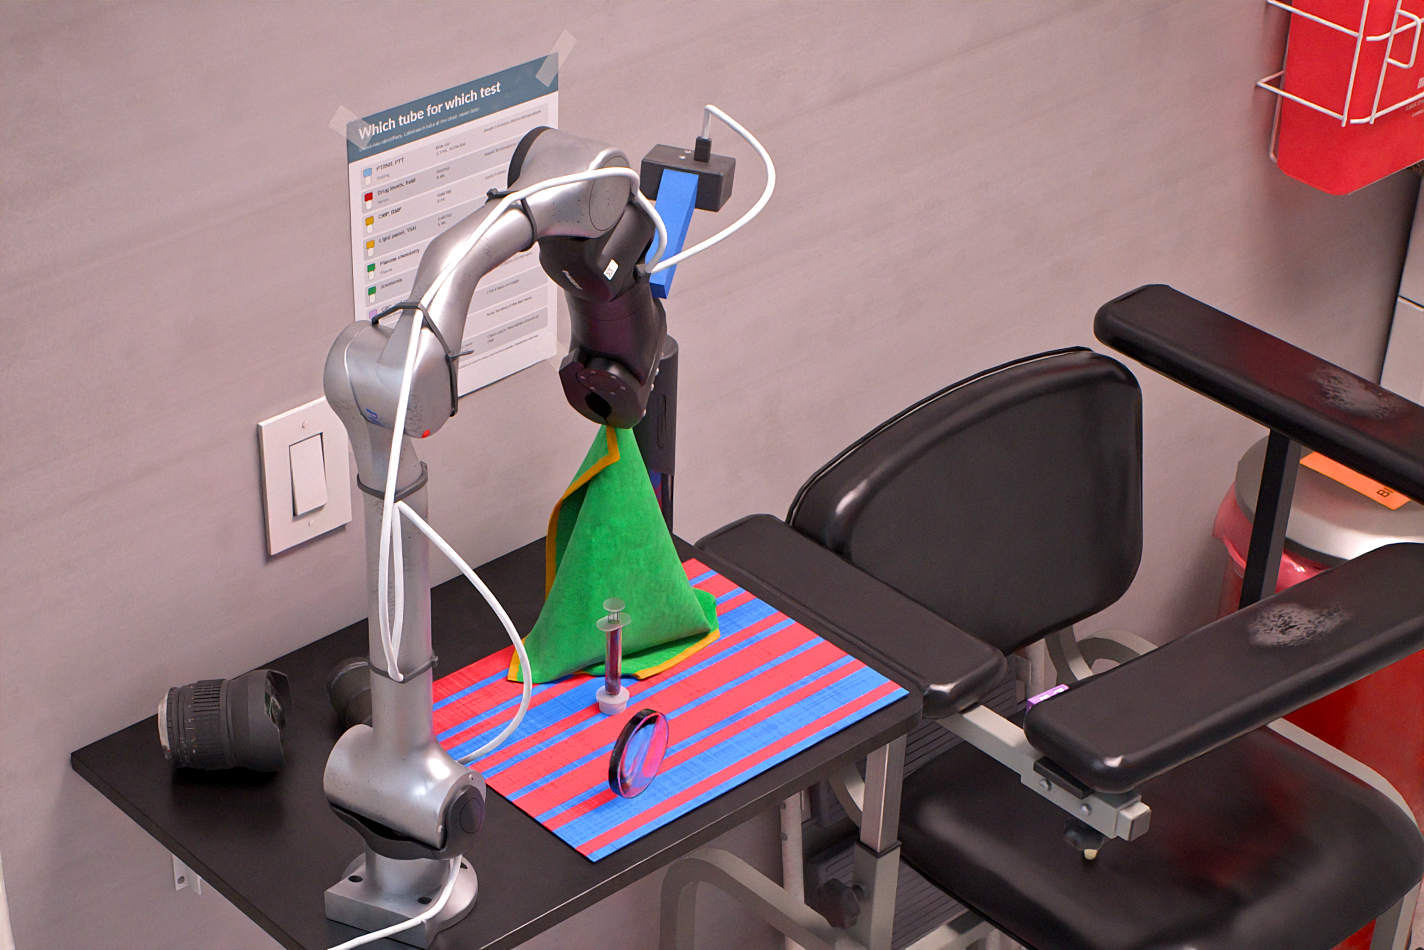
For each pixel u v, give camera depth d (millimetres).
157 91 2146
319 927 2246
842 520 2702
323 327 2370
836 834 3254
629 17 2425
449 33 2304
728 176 2289
